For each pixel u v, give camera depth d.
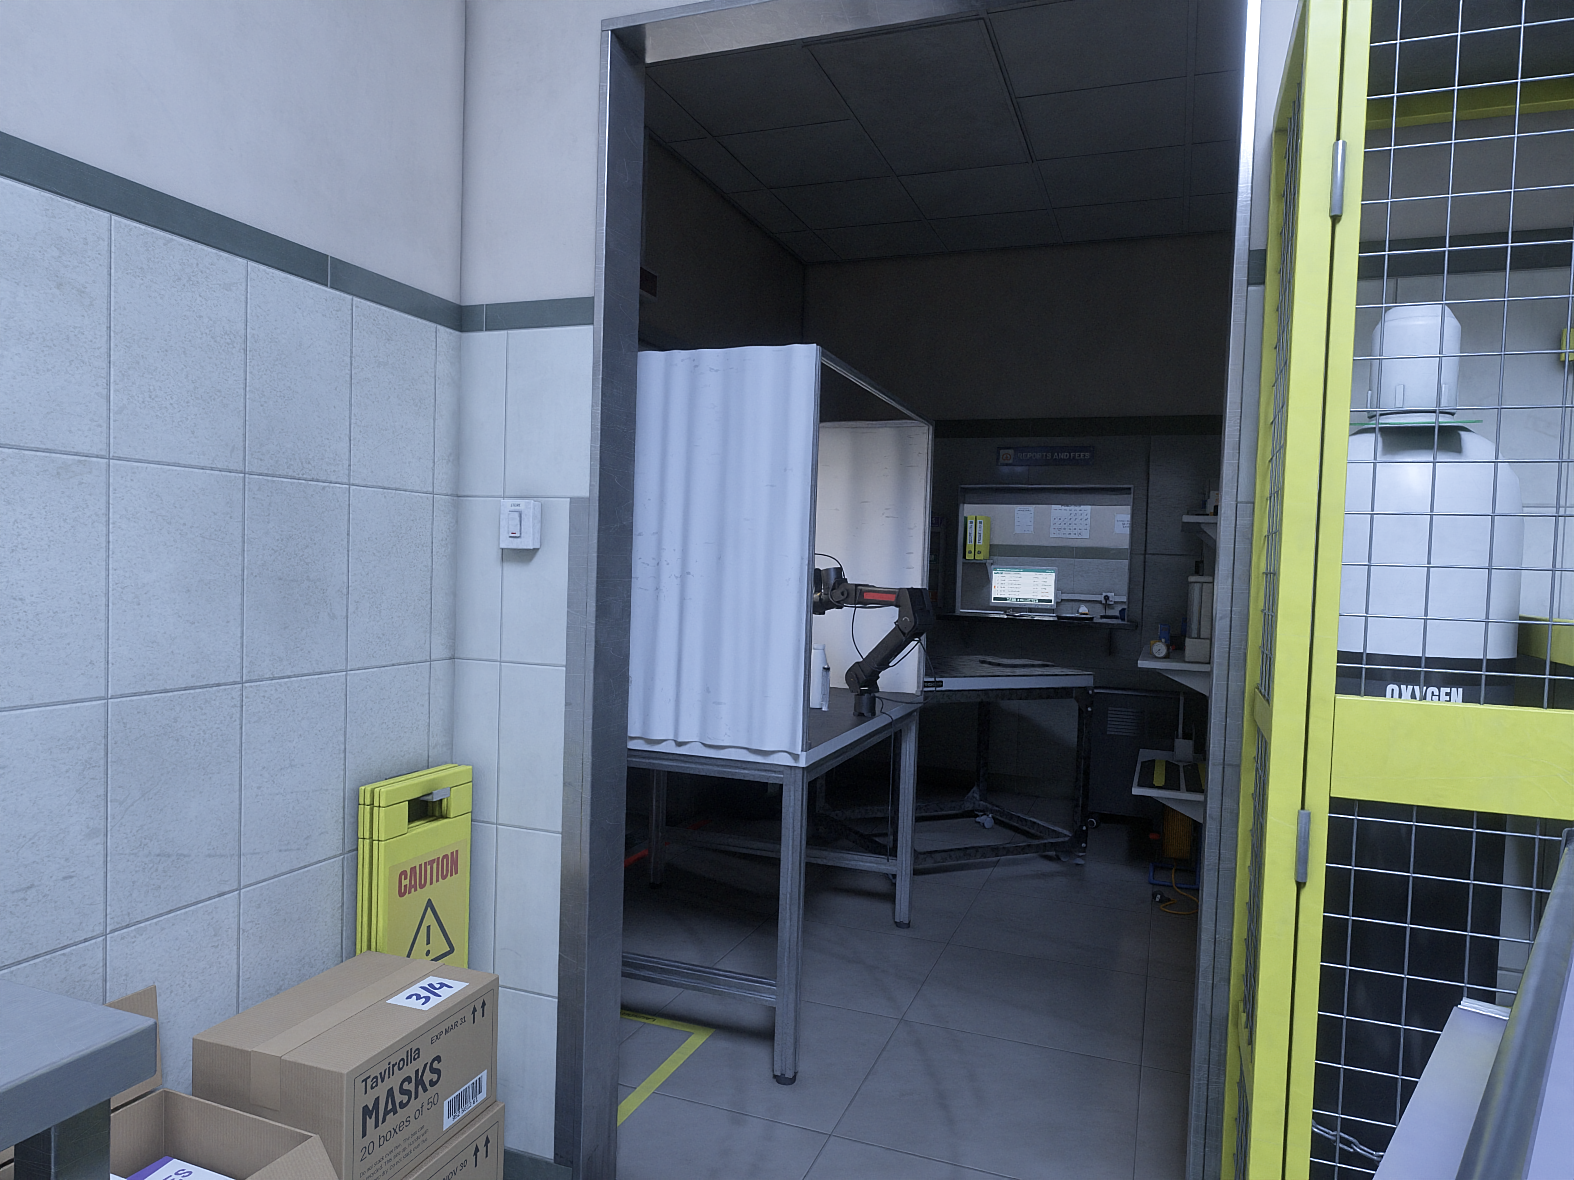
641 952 3.127
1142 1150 2.141
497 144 1.860
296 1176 1.173
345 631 1.657
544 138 1.825
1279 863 1.026
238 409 1.451
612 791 1.883
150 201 1.315
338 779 1.657
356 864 1.703
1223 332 5.097
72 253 1.226
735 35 1.768
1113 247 5.271
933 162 4.315
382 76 1.687
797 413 2.277
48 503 1.213
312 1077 1.292
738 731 2.355
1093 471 5.328
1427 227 1.350
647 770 4.753
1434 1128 0.446
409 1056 1.392
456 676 1.915
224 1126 1.278
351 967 1.594
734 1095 2.309
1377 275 1.366
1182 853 3.982
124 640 1.308
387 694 1.753
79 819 1.264
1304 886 1.023
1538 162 1.305
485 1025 1.557
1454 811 1.117
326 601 1.617
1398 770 0.991
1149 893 3.865
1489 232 1.325
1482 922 1.131
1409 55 1.215
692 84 3.692
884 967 3.072
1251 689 1.393
